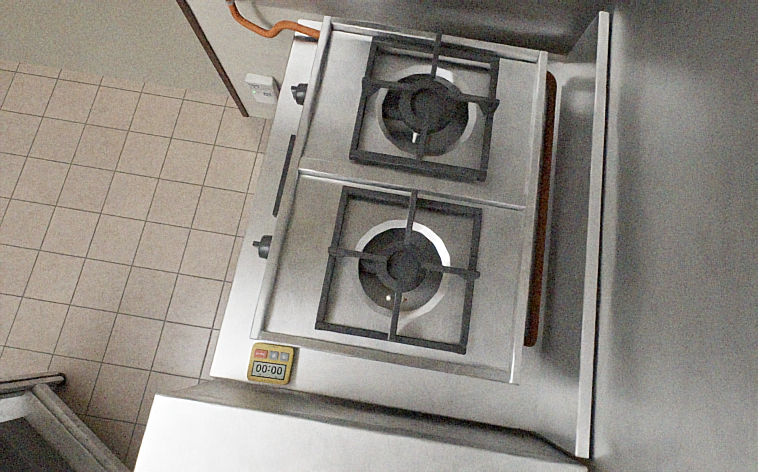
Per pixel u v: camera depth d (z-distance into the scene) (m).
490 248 0.756
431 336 0.719
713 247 0.470
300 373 0.804
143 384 1.368
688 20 0.581
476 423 0.823
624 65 0.737
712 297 0.460
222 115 1.590
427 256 0.831
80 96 1.590
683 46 0.582
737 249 0.438
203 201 1.512
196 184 1.525
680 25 0.597
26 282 1.430
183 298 1.433
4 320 1.401
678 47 0.593
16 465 1.083
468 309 0.707
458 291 0.737
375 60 0.836
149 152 1.548
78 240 1.468
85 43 1.642
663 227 0.561
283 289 0.730
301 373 0.804
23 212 1.484
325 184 0.775
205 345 1.401
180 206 1.505
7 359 1.374
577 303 0.711
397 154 0.792
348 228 0.757
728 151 0.472
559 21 0.905
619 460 0.571
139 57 1.635
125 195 1.509
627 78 0.719
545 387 0.779
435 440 0.620
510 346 0.716
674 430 0.483
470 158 0.794
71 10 1.673
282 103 0.930
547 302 0.834
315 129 0.799
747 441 0.392
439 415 0.795
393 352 0.711
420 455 0.613
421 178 0.764
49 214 1.485
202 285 1.445
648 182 0.611
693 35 0.565
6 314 1.405
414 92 0.797
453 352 0.693
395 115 0.836
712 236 0.475
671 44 0.611
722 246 0.458
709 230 0.480
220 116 1.588
